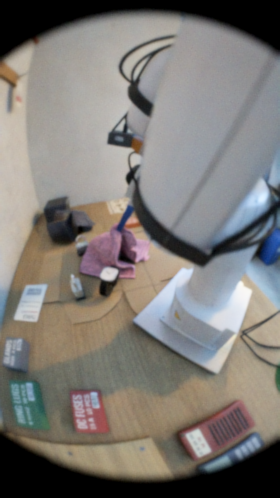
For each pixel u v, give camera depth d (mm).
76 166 717
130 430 134
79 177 756
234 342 263
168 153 67
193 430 118
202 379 210
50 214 642
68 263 451
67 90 457
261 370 197
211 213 73
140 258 463
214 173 57
